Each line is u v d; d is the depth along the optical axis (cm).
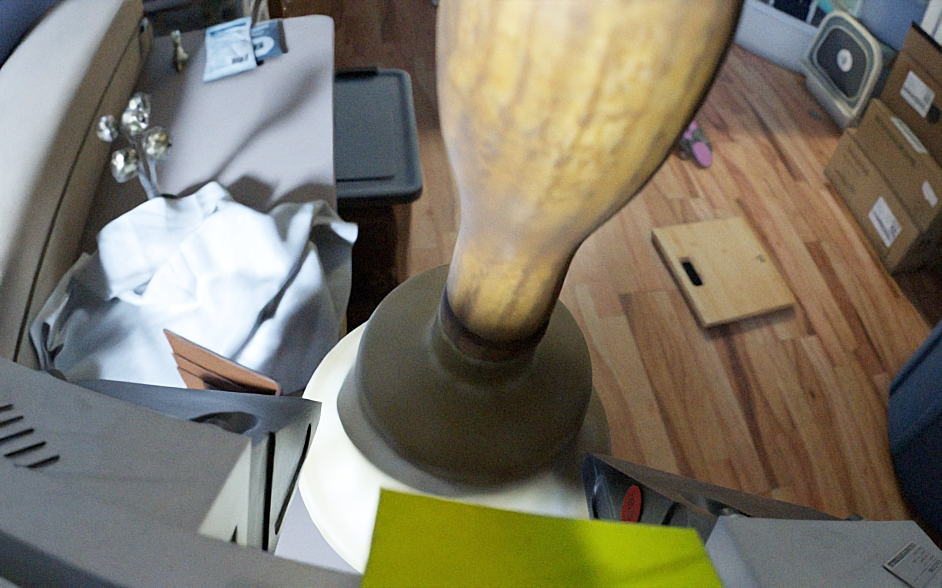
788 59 226.2
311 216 45.3
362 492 13.2
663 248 151.6
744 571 6.4
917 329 144.9
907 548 6.8
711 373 132.2
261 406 10.7
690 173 174.9
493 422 10.5
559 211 5.8
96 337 40.6
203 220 44.3
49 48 49.1
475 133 5.3
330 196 51.8
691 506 8.7
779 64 230.3
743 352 136.3
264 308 41.8
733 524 7.3
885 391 131.2
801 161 186.7
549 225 6.1
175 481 5.8
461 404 10.5
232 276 42.1
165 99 60.0
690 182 172.3
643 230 158.2
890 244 155.7
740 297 143.3
